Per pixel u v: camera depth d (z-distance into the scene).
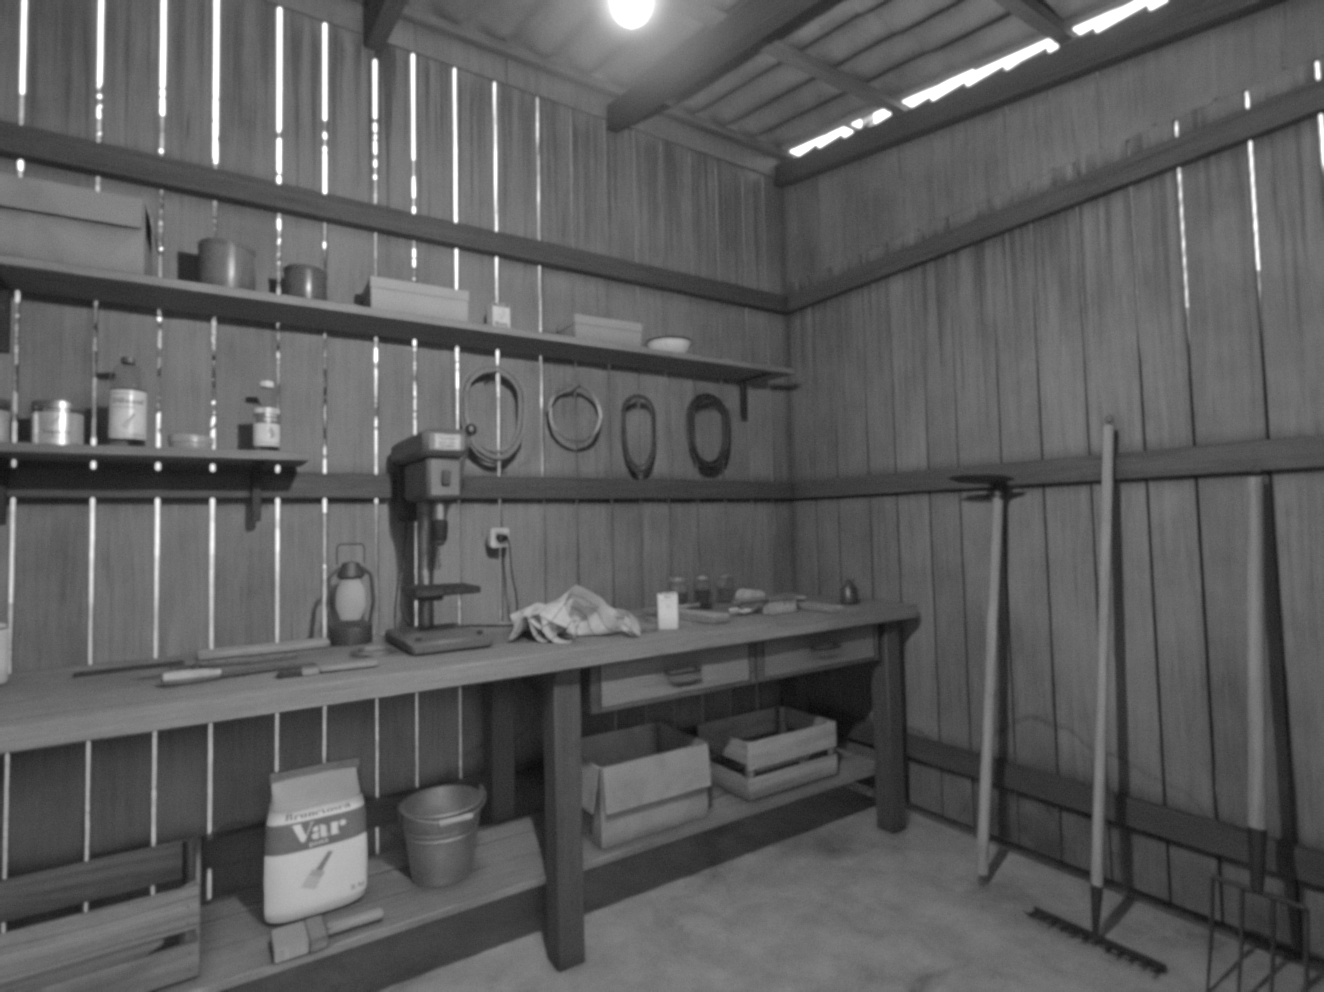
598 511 2.748
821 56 2.598
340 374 2.248
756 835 2.620
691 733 2.878
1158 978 1.765
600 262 2.755
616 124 2.811
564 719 1.886
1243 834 1.849
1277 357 1.829
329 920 1.721
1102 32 2.142
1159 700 2.059
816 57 2.614
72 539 1.859
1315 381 1.766
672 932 2.012
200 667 1.732
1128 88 2.130
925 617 2.717
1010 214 2.399
